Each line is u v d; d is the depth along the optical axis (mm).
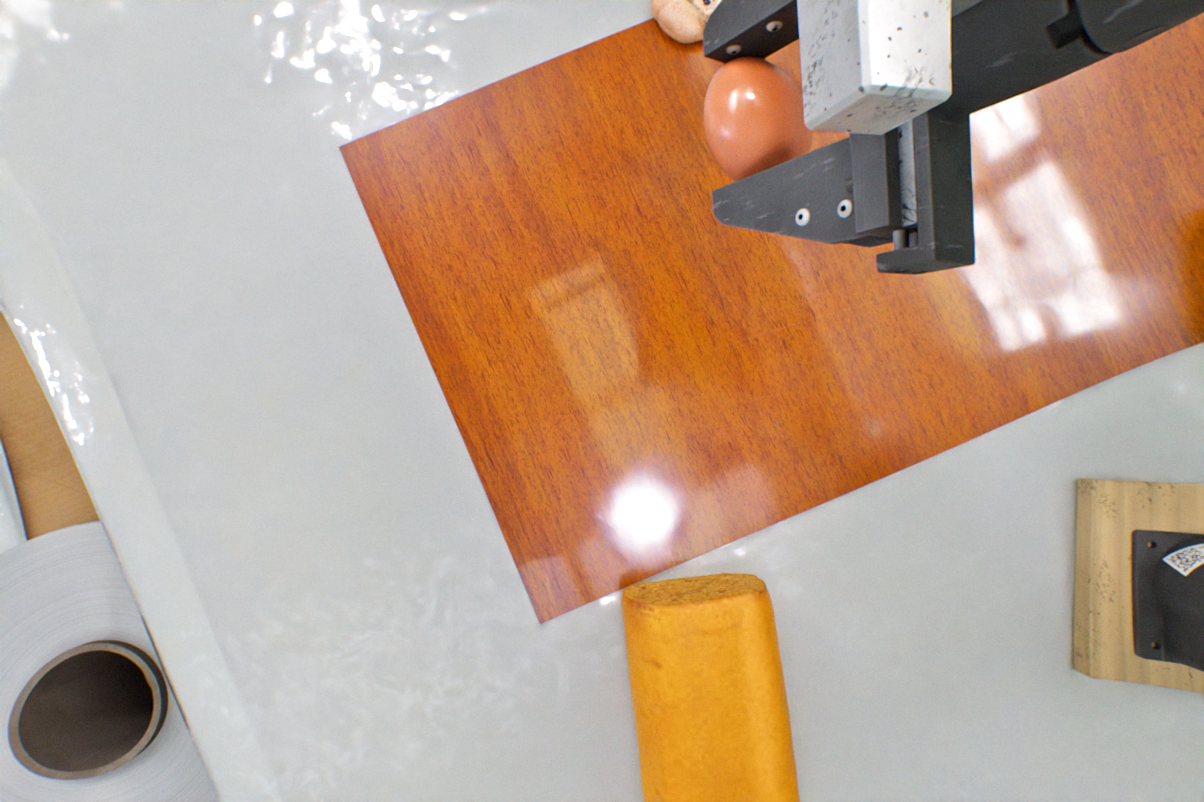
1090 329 486
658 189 491
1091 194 490
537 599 480
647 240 489
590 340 487
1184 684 462
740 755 402
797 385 485
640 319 487
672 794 403
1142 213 490
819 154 231
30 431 783
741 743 403
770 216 252
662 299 488
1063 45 171
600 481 483
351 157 492
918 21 145
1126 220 489
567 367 486
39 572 650
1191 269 488
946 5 147
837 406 485
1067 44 170
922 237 203
